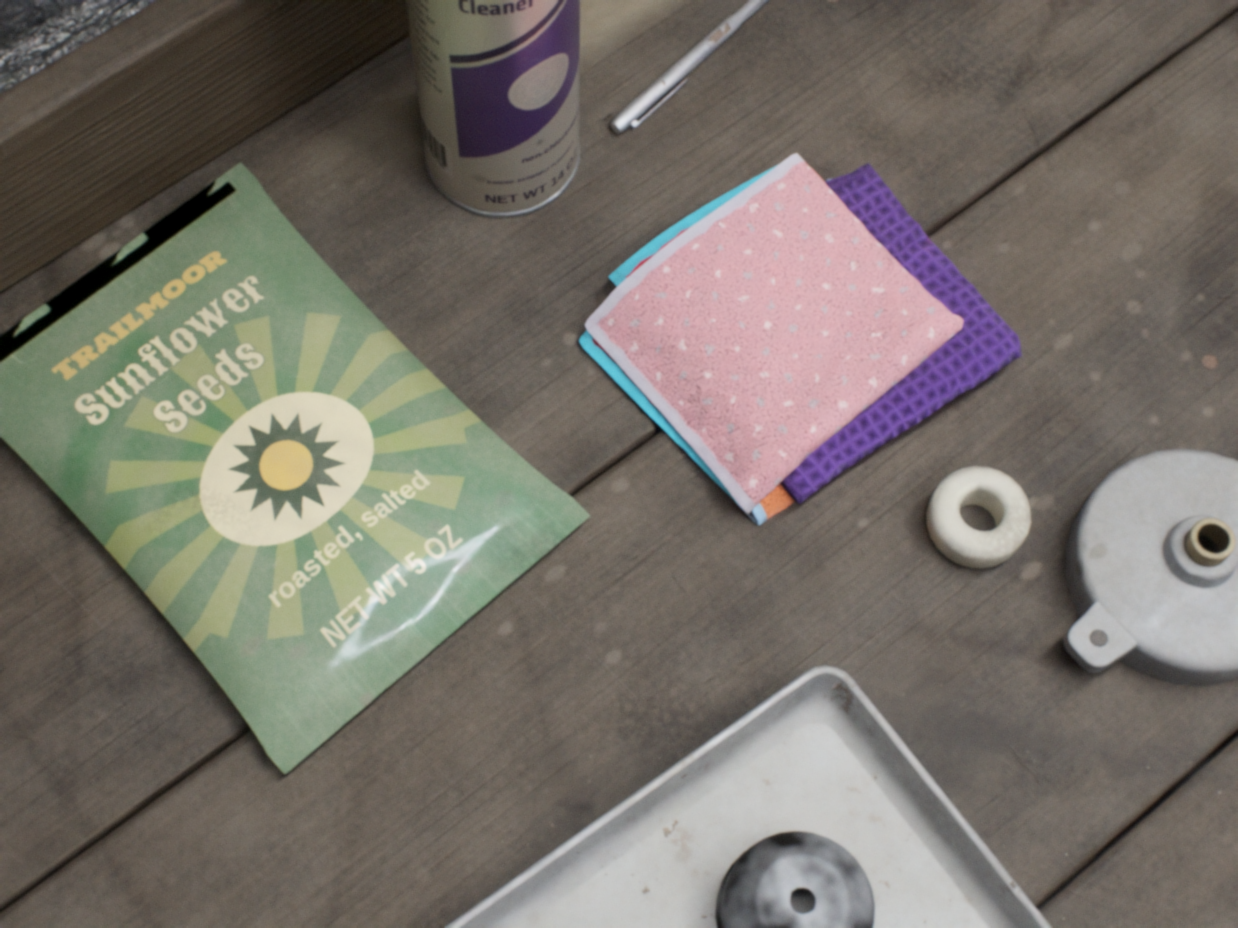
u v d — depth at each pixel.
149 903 0.667
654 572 0.720
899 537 0.728
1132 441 0.746
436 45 0.682
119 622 0.708
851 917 0.639
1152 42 0.823
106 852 0.674
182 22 0.710
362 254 0.773
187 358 0.728
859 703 0.681
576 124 0.760
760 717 0.679
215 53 0.733
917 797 0.677
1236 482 0.717
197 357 0.728
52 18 0.725
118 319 0.740
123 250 0.759
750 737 0.685
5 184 0.710
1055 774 0.691
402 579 0.699
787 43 0.819
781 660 0.707
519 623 0.711
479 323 0.762
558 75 0.707
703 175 0.791
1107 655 0.689
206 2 0.714
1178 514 0.710
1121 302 0.771
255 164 0.790
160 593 0.698
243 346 0.729
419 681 0.701
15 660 0.702
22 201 0.724
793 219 0.752
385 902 0.668
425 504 0.710
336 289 0.749
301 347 0.731
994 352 0.736
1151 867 0.679
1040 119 0.806
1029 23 0.826
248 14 0.728
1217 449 0.745
